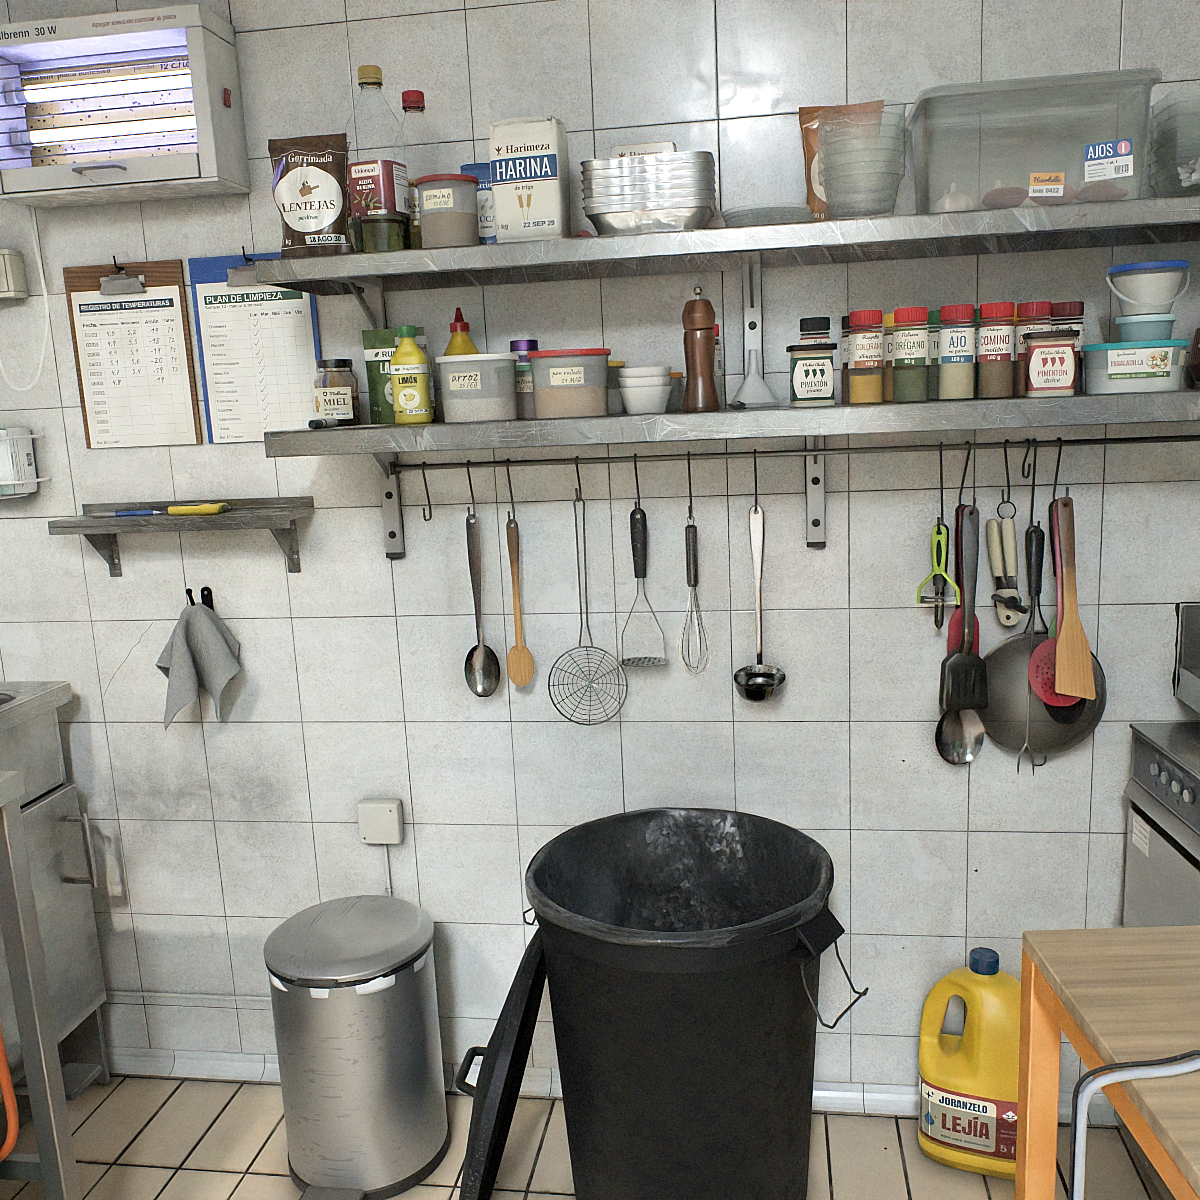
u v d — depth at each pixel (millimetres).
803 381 1617
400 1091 1870
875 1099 2069
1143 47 1673
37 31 1794
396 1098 1866
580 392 1644
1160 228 1716
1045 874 1944
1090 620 1849
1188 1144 716
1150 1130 758
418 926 1920
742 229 1571
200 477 2032
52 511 2089
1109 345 1526
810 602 1912
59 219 1976
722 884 1952
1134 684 1858
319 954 1828
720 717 1976
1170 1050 815
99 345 2004
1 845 1556
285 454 1705
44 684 2081
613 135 1810
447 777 2076
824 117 1700
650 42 1774
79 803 2205
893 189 1610
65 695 2080
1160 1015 860
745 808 2002
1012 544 1783
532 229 1649
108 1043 2308
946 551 1811
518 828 2076
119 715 2153
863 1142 1973
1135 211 1492
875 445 1845
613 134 1809
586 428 1629
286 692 2091
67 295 1995
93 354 2009
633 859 1957
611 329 1871
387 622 2034
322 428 1751
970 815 1943
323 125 1875
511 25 1800
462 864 2107
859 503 1867
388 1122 1864
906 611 1891
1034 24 1689
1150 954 950
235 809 2156
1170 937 977
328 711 2086
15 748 1991
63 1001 2081
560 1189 1892
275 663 2083
